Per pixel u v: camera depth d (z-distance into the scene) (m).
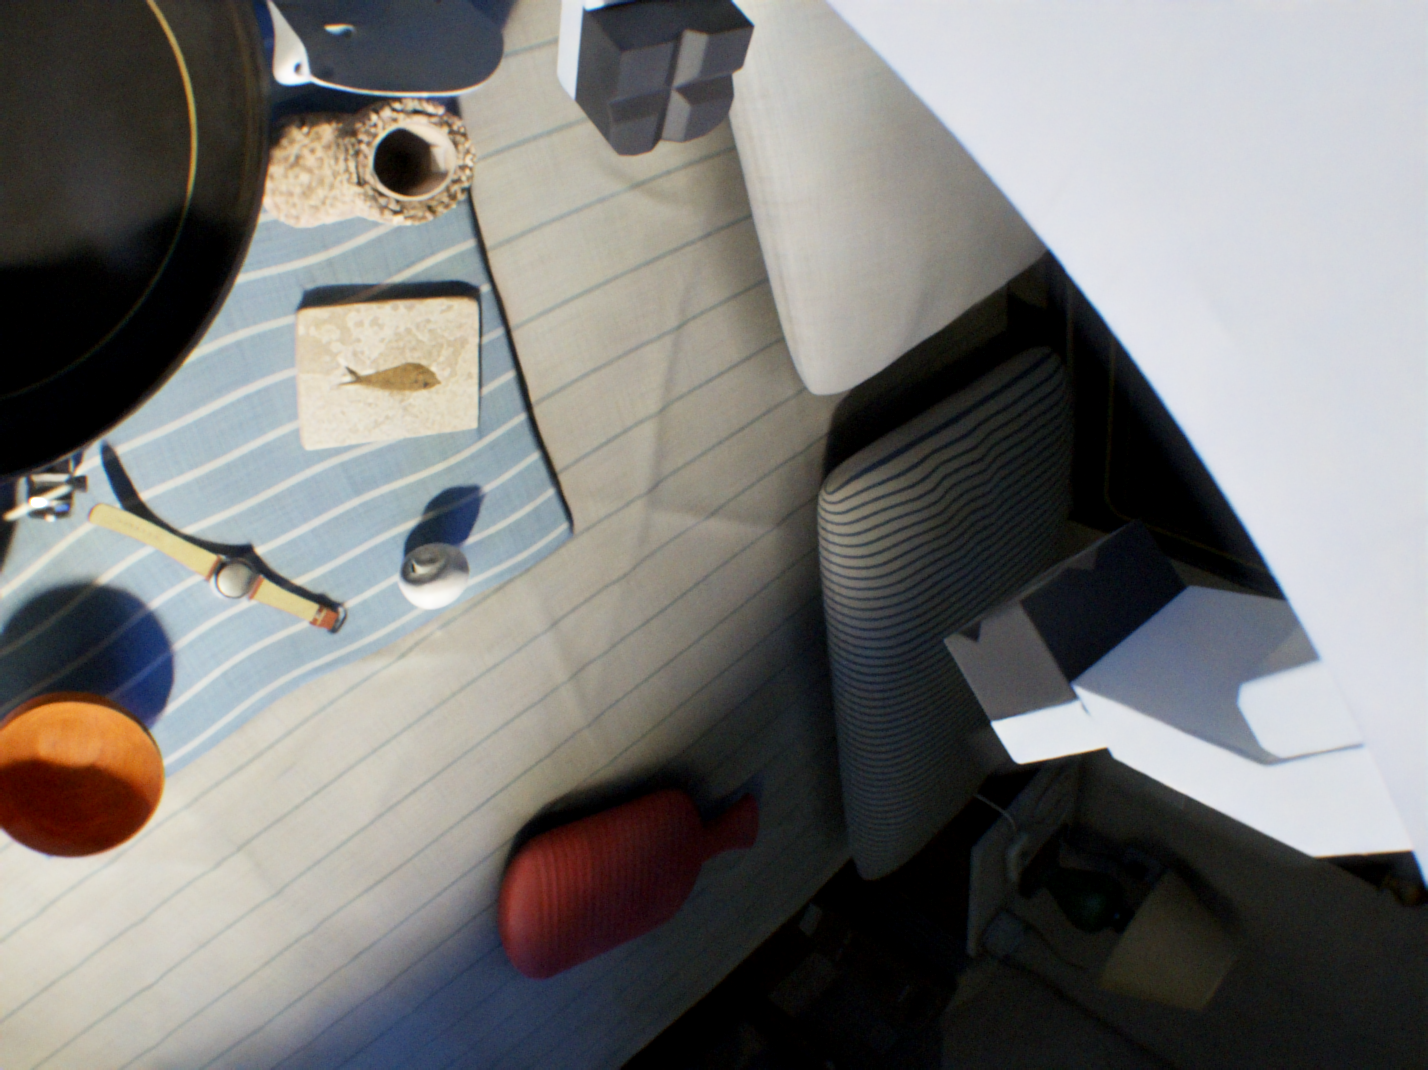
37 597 0.420
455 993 0.791
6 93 0.308
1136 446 1.014
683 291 0.663
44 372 0.377
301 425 0.496
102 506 0.412
